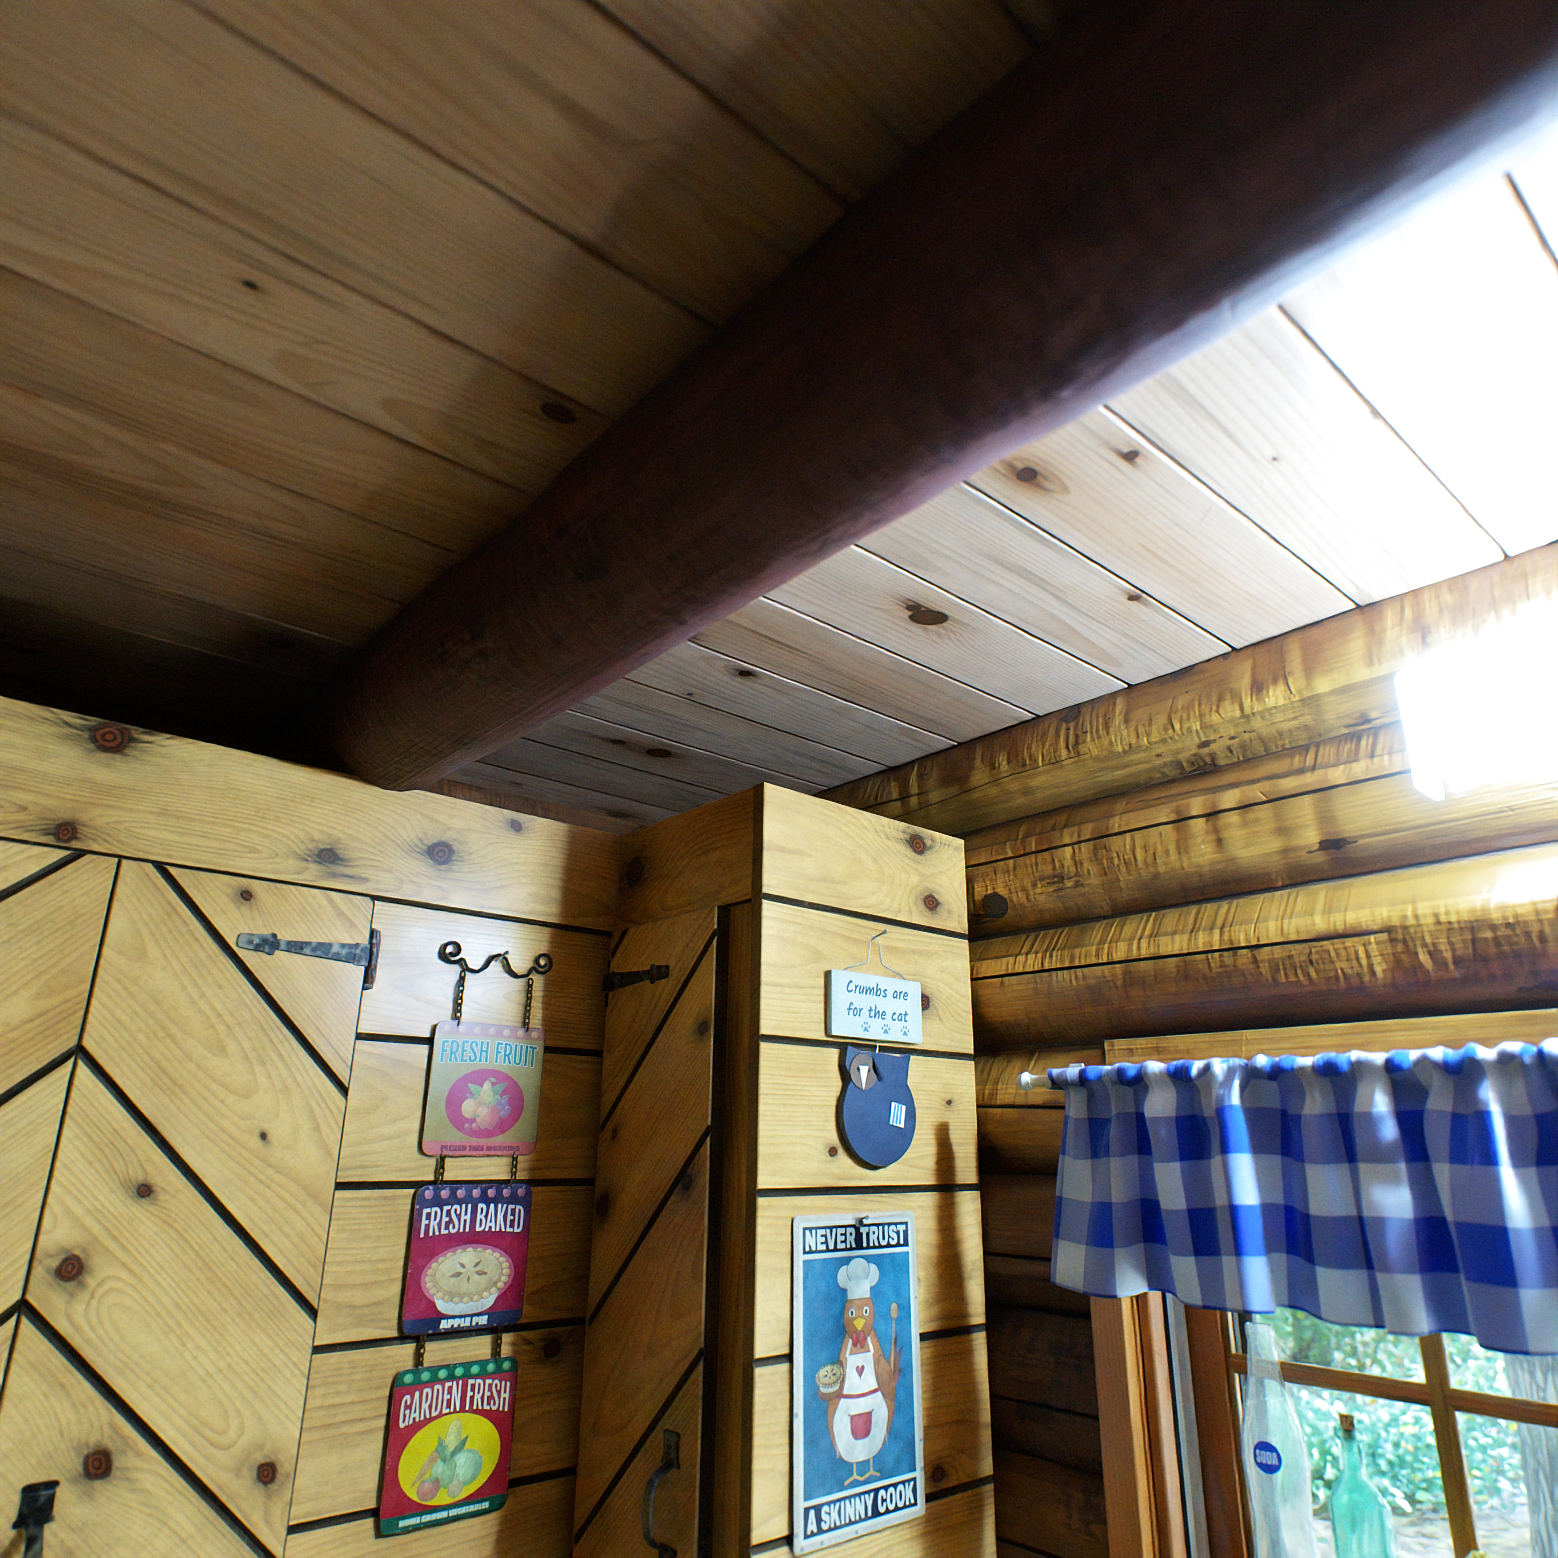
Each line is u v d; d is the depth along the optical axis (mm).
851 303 591
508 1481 1147
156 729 1431
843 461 639
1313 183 452
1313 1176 946
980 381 568
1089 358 548
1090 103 477
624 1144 1238
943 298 553
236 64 568
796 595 1113
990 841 1430
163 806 1073
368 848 1202
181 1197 997
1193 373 786
